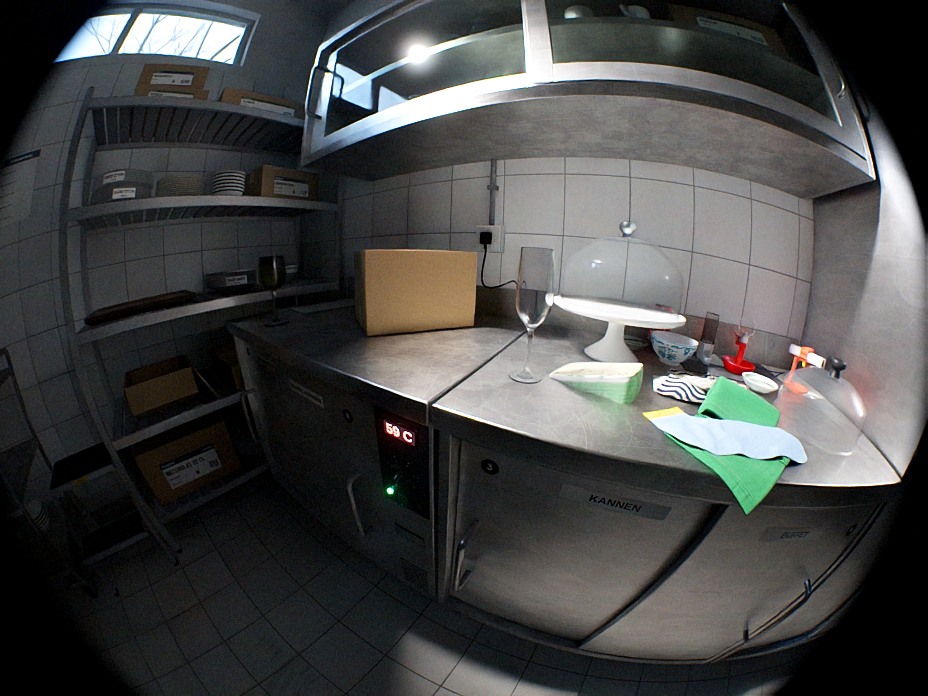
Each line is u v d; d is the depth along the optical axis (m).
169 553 0.521
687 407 0.343
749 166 0.357
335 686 0.331
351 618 0.593
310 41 0.972
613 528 0.318
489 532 0.445
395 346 0.603
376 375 0.454
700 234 0.565
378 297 0.651
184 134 0.631
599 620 0.363
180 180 0.571
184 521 0.743
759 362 0.512
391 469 0.467
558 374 0.452
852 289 0.184
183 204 0.589
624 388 0.364
